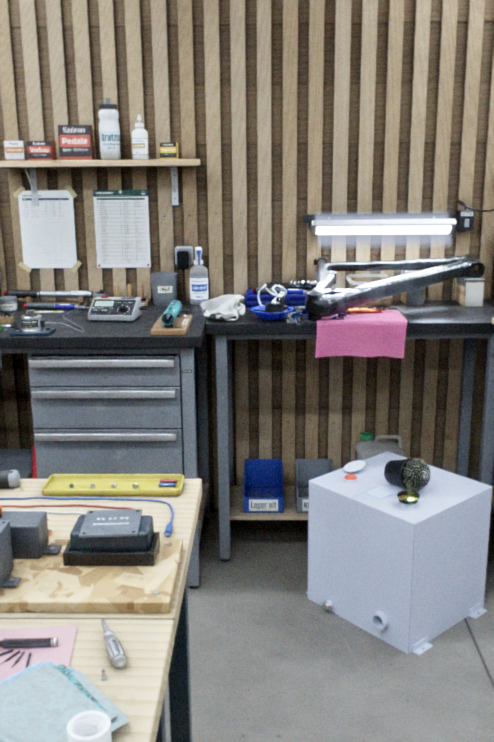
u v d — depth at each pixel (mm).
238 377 3238
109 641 1002
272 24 2911
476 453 3298
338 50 2911
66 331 2609
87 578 1156
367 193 3039
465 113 2957
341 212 3059
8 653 1009
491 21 2891
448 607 2531
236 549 3085
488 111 2967
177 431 2652
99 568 1184
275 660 2403
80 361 2563
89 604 1096
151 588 1127
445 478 2640
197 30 2922
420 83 2934
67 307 2983
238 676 2331
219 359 2787
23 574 1169
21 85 2985
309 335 2762
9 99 2981
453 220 2985
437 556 2431
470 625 2572
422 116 2963
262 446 3312
